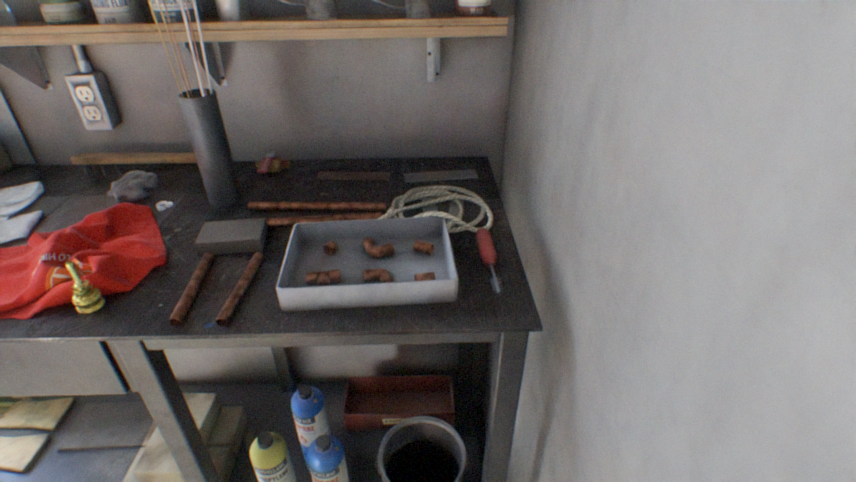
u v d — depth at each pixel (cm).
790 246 25.5
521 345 66.3
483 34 81.2
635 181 43.6
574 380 62.2
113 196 90.9
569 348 64.0
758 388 28.1
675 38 36.3
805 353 24.6
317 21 79.6
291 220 82.5
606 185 50.3
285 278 67.3
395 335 65.3
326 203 87.0
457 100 102.4
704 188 33.1
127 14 82.8
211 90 81.0
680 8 35.5
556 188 68.5
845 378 22.3
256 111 102.8
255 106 102.2
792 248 25.3
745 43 28.6
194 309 65.5
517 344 66.2
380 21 79.8
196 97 83.4
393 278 70.2
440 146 108.1
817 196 23.7
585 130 56.2
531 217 84.1
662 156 38.7
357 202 87.3
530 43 82.0
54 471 122.7
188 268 73.4
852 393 21.9
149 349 66.0
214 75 95.8
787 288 25.7
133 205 86.5
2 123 101.6
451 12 92.9
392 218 77.3
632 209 44.3
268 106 102.3
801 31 24.4
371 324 62.7
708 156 32.5
